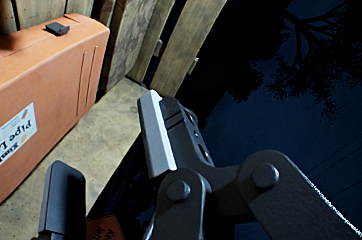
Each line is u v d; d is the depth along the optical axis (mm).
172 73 932
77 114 557
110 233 3142
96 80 573
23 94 288
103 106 849
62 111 463
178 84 957
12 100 266
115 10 532
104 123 795
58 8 404
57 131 483
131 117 874
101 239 2984
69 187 88
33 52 301
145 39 867
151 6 690
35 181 528
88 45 424
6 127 276
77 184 94
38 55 304
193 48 827
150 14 732
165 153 54
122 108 886
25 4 313
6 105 257
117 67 737
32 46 307
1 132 269
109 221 3304
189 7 726
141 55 923
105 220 3283
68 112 498
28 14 331
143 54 917
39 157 437
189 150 56
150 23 814
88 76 510
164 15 775
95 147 710
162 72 945
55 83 375
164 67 925
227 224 51
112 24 566
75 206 84
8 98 255
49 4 369
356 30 4037
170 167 51
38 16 359
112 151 730
